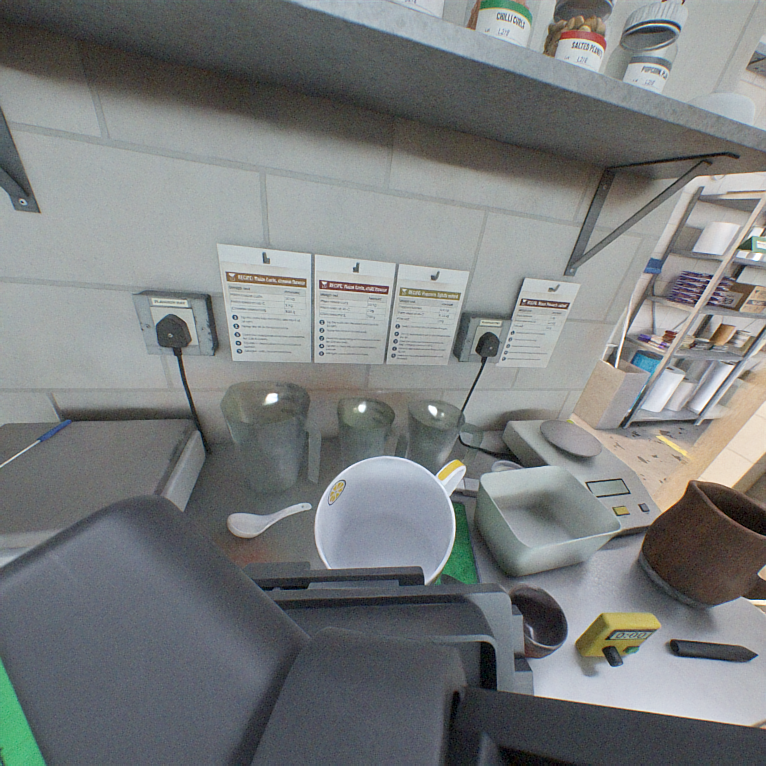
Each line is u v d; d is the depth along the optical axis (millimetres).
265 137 463
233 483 591
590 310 762
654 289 2609
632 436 2658
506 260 647
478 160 542
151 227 486
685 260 2531
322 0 250
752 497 1531
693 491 480
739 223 2468
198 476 594
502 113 407
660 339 2627
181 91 419
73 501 392
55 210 451
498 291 679
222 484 586
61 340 536
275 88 438
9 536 347
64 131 413
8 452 445
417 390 766
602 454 709
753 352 2631
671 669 418
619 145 461
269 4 253
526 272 671
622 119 369
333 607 122
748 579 447
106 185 450
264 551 485
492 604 124
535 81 312
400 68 327
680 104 351
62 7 307
